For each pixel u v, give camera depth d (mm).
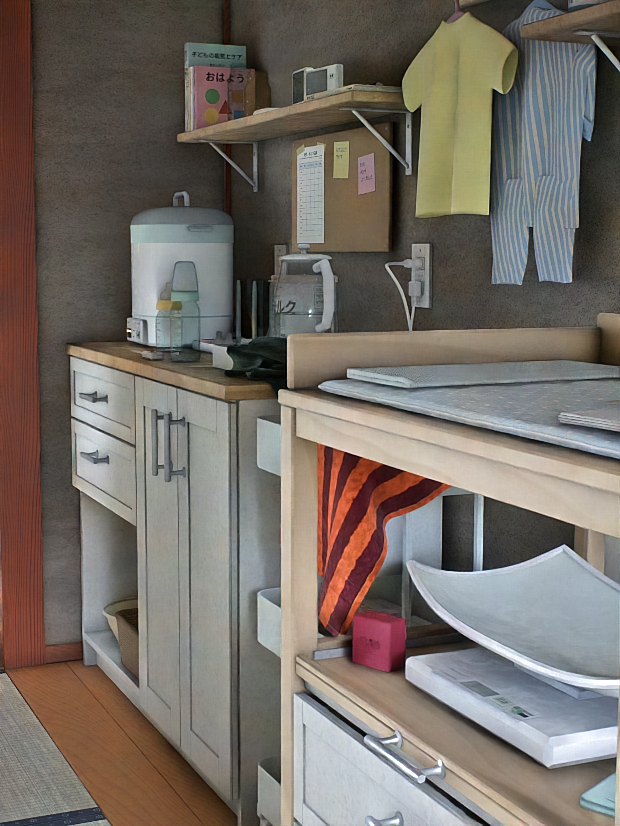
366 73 2755
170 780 2692
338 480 1949
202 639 2513
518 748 1486
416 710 1642
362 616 1812
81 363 3241
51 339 3377
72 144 3343
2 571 3379
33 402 3362
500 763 1472
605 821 1322
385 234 2658
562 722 1485
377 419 1554
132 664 3062
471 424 1423
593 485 1173
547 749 1435
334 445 1691
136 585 3468
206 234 3130
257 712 2400
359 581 1900
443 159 2297
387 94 2425
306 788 1825
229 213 3510
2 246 3288
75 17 3311
